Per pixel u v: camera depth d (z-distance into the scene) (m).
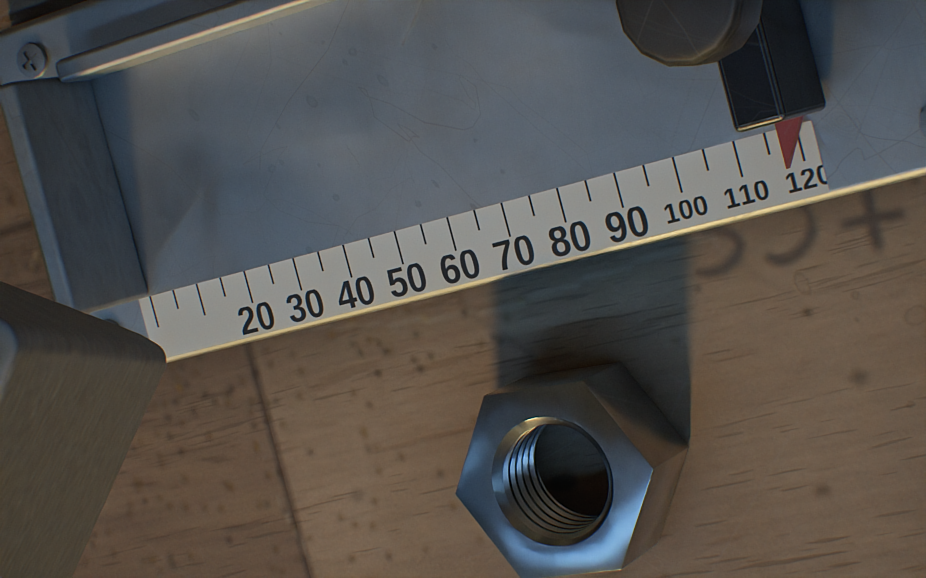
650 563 0.357
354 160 0.360
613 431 0.338
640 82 0.336
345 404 0.377
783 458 0.344
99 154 0.377
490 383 0.364
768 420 0.344
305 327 0.370
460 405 0.368
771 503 0.346
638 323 0.351
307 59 0.361
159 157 0.377
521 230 0.348
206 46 0.369
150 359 0.184
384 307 0.363
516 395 0.344
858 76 0.321
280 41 0.363
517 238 0.349
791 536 0.345
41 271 0.401
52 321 0.152
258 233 0.370
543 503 0.356
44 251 0.363
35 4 0.393
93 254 0.370
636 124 0.337
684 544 0.354
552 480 0.362
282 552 0.388
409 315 0.369
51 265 0.363
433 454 0.371
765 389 0.343
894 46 0.318
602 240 0.342
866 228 0.332
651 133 0.336
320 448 0.381
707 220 0.334
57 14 0.382
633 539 0.341
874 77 0.320
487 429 0.347
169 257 0.379
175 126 0.374
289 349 0.381
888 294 0.332
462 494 0.351
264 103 0.366
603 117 0.339
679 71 0.333
